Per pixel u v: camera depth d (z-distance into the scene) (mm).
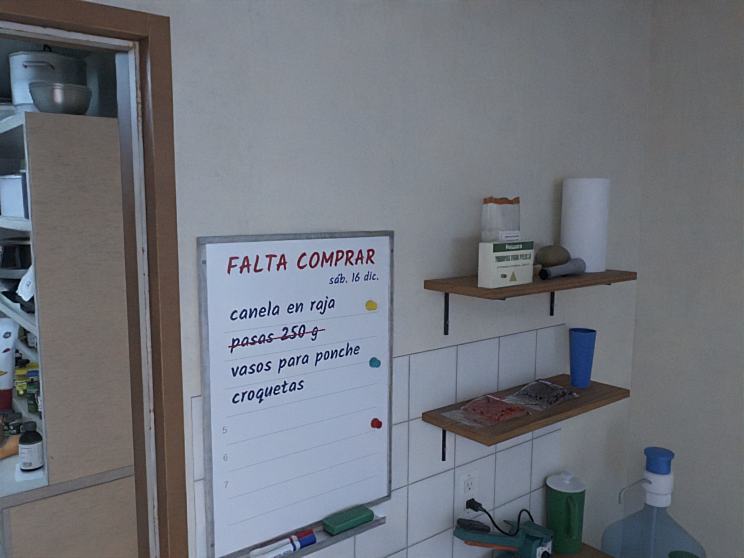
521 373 1654
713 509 1850
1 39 2382
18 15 871
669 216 1883
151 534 1125
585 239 1562
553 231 1683
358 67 1237
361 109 1251
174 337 1055
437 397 1466
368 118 1264
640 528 2033
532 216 1621
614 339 1931
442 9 1357
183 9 1013
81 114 2173
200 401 1098
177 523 1093
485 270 1282
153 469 1098
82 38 958
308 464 1246
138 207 1047
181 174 1039
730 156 1740
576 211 1563
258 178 1127
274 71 1125
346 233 1240
